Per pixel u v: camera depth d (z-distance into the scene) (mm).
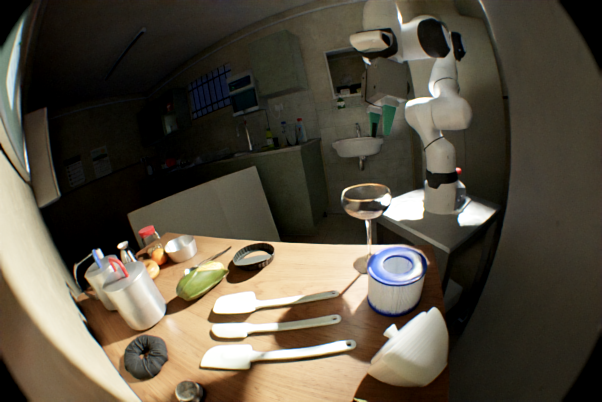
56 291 194
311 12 1710
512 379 107
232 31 2046
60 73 889
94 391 69
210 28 1795
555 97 80
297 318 359
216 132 2776
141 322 331
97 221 2324
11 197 96
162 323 366
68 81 1137
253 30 1999
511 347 154
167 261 637
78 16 448
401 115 1869
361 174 2280
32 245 157
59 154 1635
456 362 363
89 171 2184
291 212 2094
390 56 320
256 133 2560
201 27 1699
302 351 281
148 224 1336
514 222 233
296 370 255
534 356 86
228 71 2377
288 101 2254
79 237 1991
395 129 1951
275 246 626
